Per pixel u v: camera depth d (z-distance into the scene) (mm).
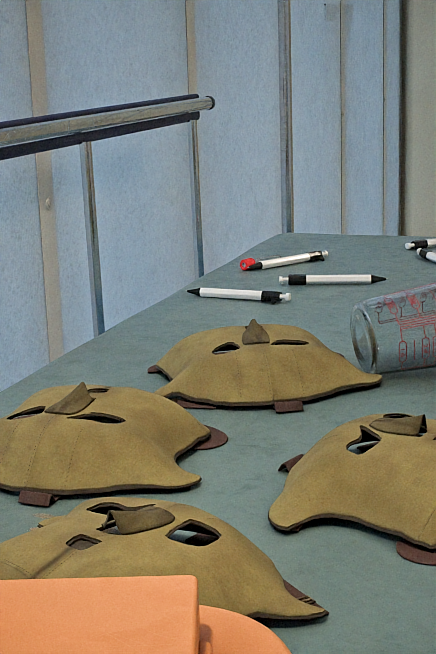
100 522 675
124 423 871
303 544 744
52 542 649
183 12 2009
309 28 2800
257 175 2467
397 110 3913
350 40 3207
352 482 772
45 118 1339
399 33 3874
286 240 1881
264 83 2477
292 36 2660
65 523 680
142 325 1341
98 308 1485
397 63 3870
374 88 3543
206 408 1025
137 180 1865
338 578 694
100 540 647
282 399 1018
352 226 3357
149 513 673
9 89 1461
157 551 638
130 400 913
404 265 1646
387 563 711
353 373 1062
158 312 1402
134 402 911
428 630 629
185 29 2022
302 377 1034
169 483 832
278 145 2600
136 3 1822
